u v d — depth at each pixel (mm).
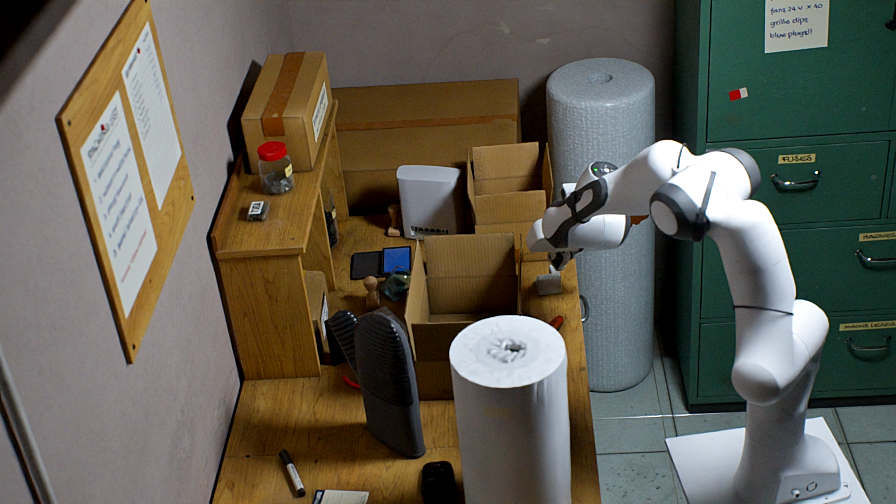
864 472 3535
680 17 3447
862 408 3762
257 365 2743
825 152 3270
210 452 2497
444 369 2600
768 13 3058
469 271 2833
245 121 2758
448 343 2552
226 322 2686
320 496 2432
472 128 3431
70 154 1804
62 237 1775
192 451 2370
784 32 3085
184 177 2385
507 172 3182
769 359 2129
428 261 2829
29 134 1678
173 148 2319
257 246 2573
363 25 3640
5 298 1572
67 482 1742
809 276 3493
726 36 3096
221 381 2615
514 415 2109
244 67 3001
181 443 2301
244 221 2664
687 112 3413
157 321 2197
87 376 1842
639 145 3459
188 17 2519
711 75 3157
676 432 3747
